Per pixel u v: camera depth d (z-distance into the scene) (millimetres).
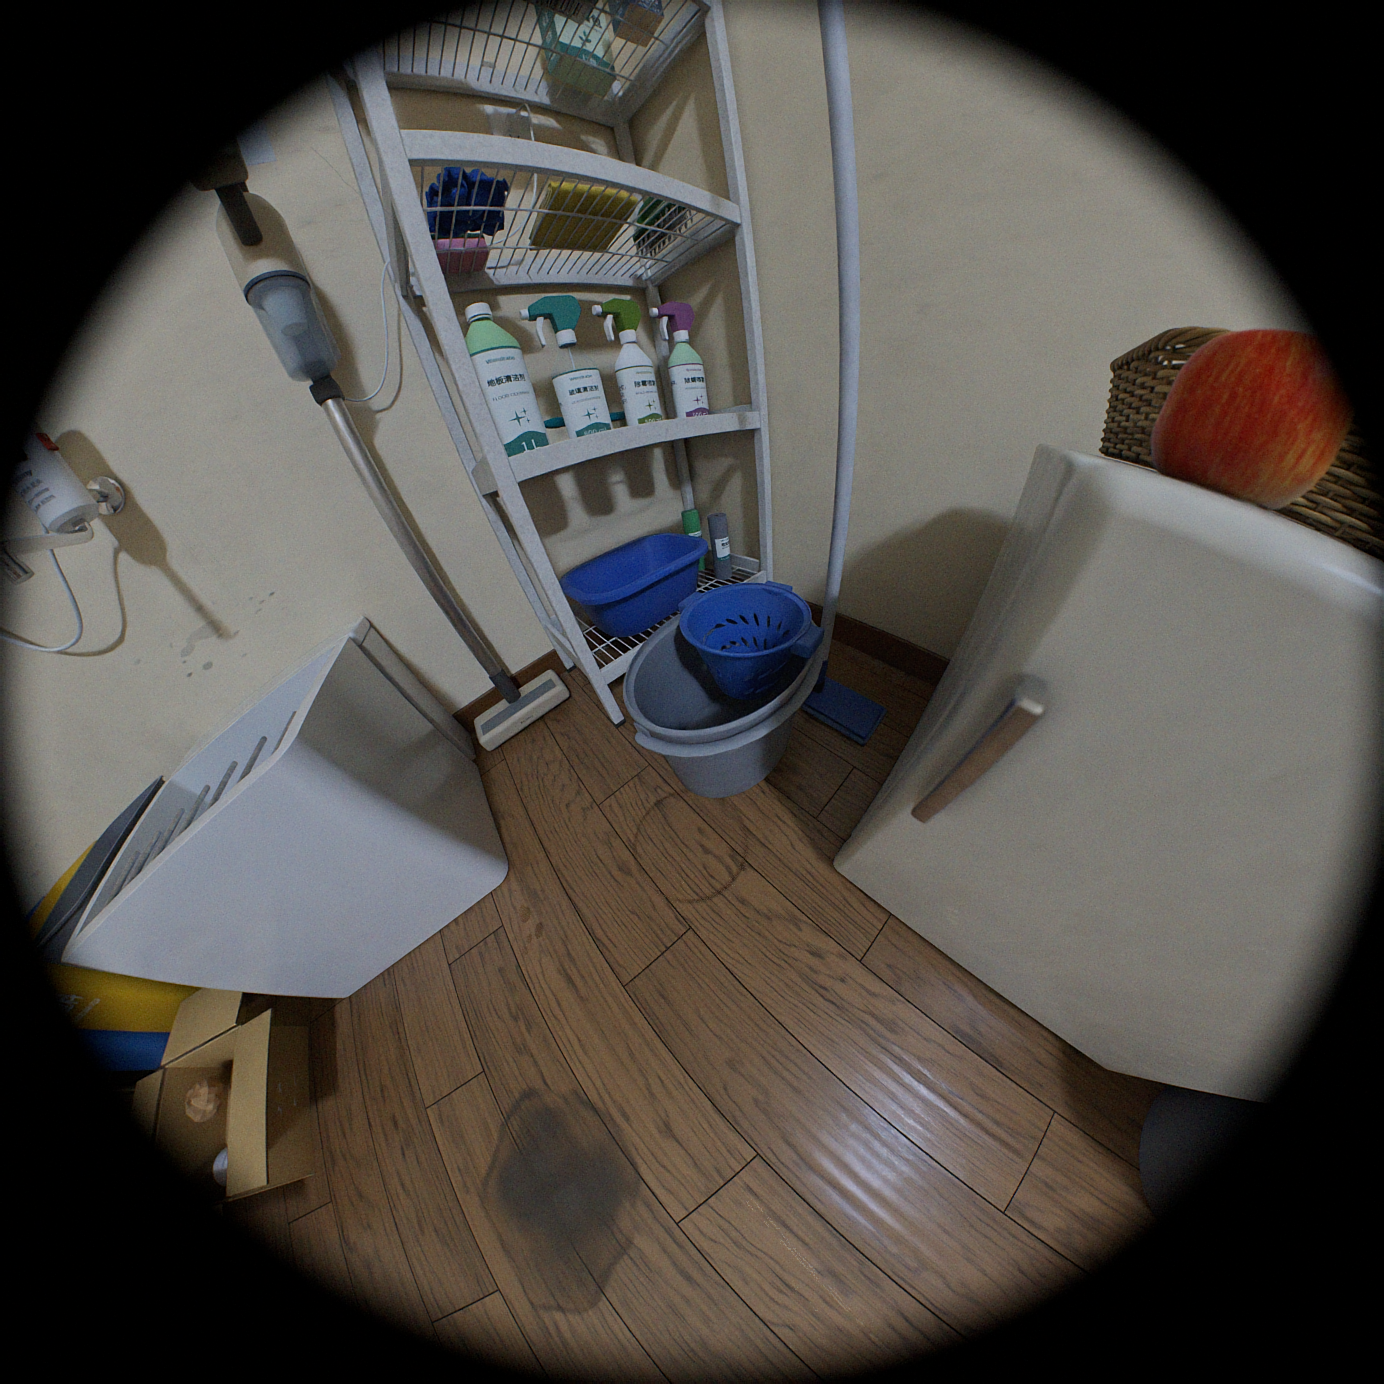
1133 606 52
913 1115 154
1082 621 67
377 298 209
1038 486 138
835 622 722
